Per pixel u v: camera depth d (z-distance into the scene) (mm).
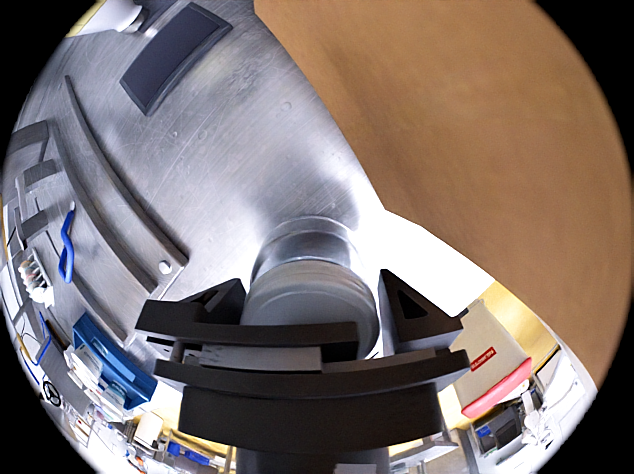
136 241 174
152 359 261
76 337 216
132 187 170
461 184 64
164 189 173
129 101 139
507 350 766
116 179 160
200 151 163
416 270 419
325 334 69
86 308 234
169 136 157
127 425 2555
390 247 194
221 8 112
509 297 1283
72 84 104
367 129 119
